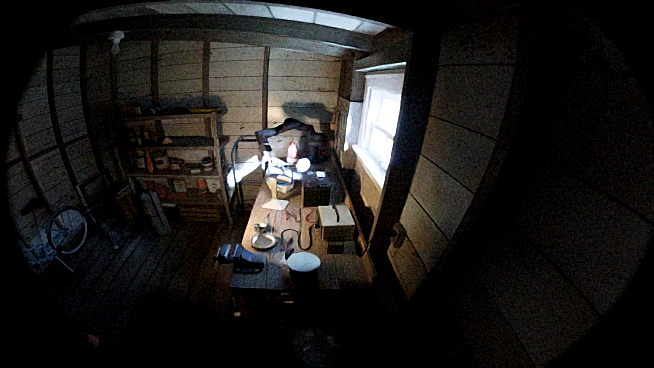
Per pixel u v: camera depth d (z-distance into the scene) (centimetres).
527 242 36.7
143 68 193.4
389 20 57.6
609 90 19.4
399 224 99.2
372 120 164.3
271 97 232.5
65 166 179.9
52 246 123.7
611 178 21.1
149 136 236.2
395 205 100.4
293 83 226.9
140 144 204.5
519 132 32.4
